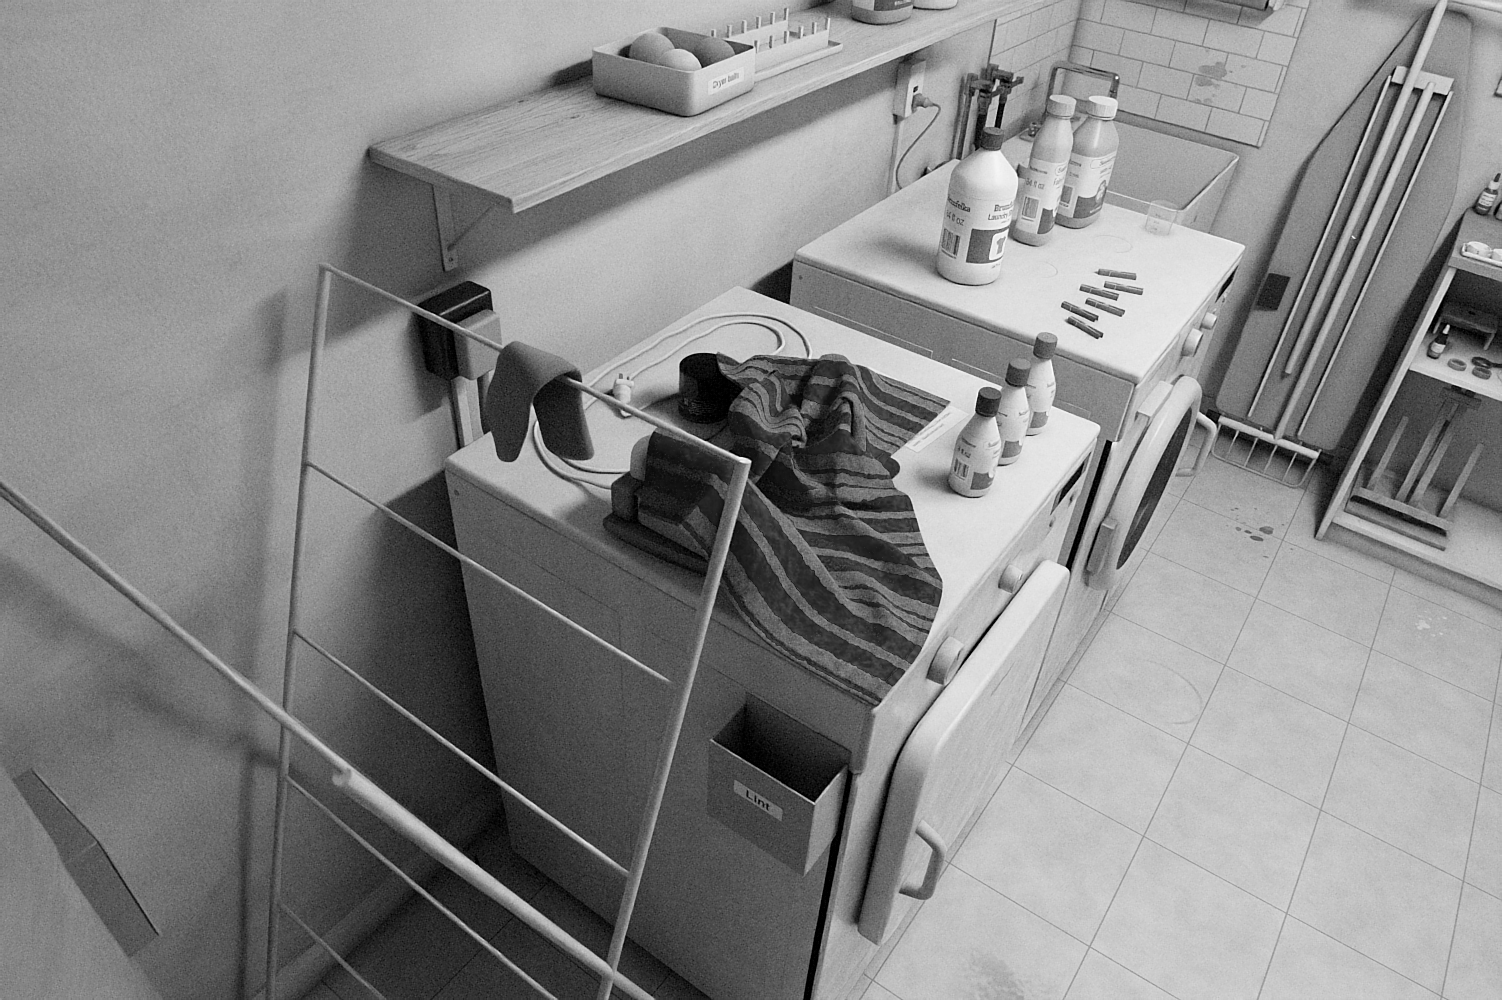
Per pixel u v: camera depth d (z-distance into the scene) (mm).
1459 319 2639
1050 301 1867
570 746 1616
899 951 1912
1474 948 1953
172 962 1497
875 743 1187
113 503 1137
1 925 672
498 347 1045
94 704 1217
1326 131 2755
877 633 1182
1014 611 1491
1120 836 2130
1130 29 2918
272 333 1222
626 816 1624
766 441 1325
